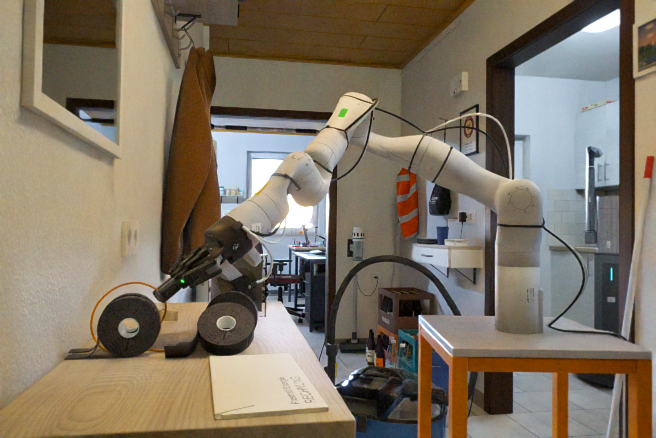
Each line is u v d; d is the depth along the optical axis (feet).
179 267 2.757
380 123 14.868
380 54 13.953
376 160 14.826
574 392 10.874
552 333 3.567
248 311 2.567
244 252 2.846
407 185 13.254
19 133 1.892
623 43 6.342
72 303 2.552
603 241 11.507
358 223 14.698
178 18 6.672
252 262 3.041
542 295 3.573
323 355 13.744
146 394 1.866
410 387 7.021
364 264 7.706
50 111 2.076
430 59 12.791
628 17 6.268
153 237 5.085
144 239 4.575
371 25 11.970
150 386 1.960
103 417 1.638
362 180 14.741
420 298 12.134
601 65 14.627
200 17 6.598
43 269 2.154
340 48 13.529
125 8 3.641
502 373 9.538
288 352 2.522
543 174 15.766
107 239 3.236
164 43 5.622
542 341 3.305
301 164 3.042
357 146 3.940
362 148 3.934
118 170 3.509
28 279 1.998
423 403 4.153
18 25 1.868
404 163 3.824
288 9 11.153
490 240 9.558
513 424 9.033
